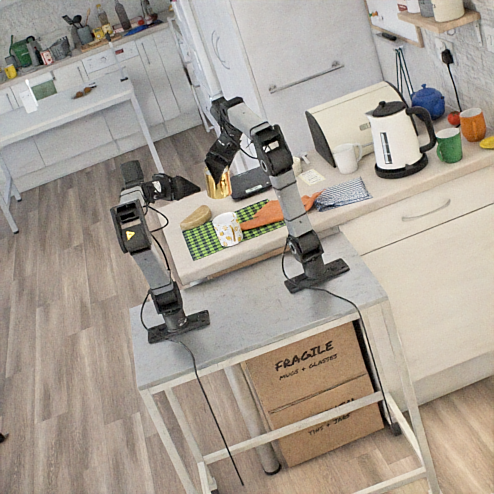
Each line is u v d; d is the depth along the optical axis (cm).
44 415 386.6
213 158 255.6
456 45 290.0
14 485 346.3
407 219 273.0
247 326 234.6
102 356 418.0
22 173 682.1
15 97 657.1
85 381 402.0
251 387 356.7
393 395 309.1
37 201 661.5
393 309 288.1
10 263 564.5
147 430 352.3
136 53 664.7
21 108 644.4
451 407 307.1
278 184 232.8
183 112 692.0
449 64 302.6
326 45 375.7
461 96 303.3
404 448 296.1
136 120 686.0
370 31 377.6
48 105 623.7
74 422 374.1
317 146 313.0
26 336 462.6
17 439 375.9
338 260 249.7
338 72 381.9
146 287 470.1
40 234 595.0
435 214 277.0
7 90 653.6
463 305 294.0
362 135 298.8
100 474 335.8
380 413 316.6
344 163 289.6
